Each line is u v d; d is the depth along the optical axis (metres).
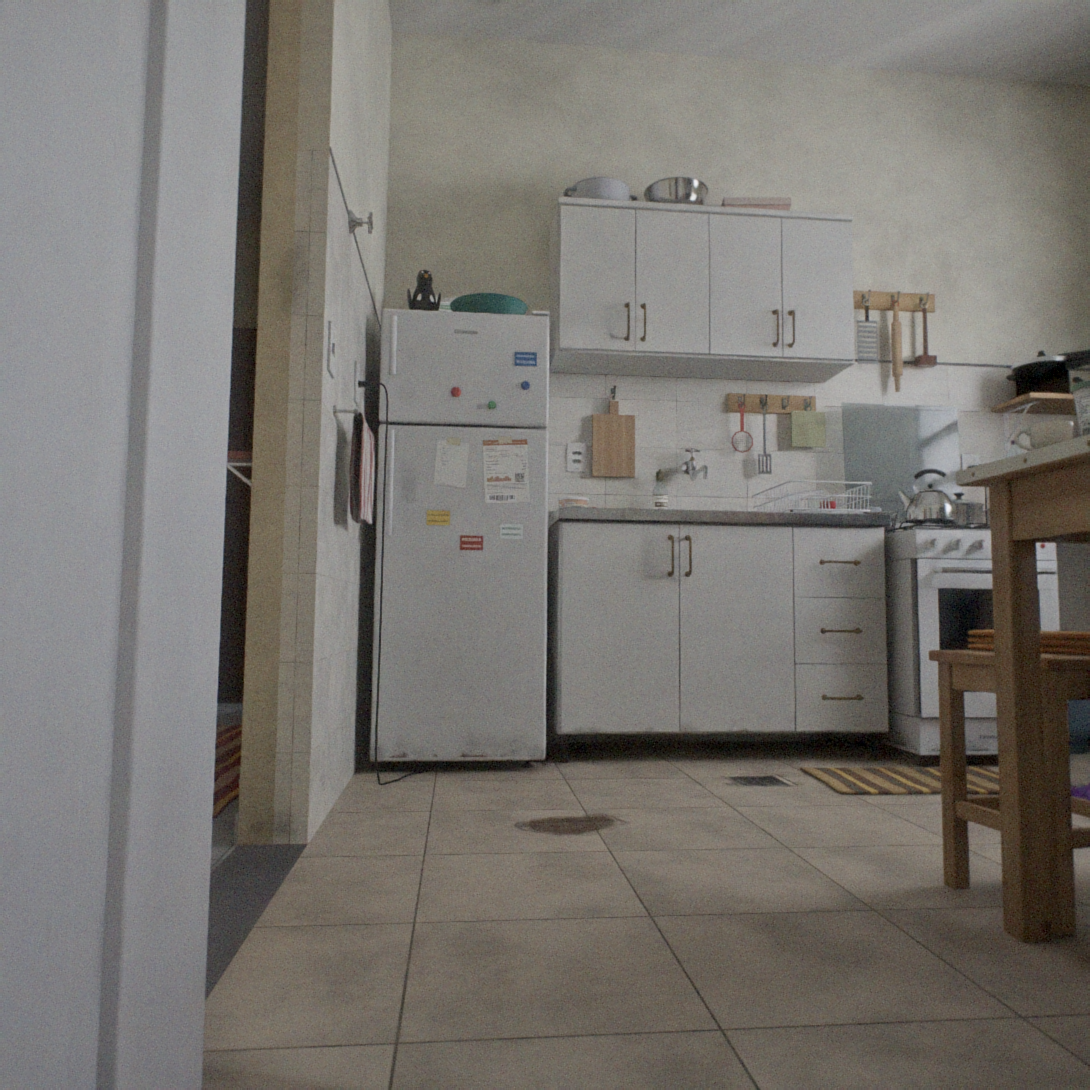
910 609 2.982
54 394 0.362
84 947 0.401
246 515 4.727
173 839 0.475
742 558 3.024
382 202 3.303
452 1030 1.058
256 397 1.958
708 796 2.425
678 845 1.910
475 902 1.524
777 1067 0.978
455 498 2.798
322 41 2.042
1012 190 3.806
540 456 2.838
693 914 1.473
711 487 3.552
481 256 3.531
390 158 3.524
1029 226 3.801
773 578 3.029
